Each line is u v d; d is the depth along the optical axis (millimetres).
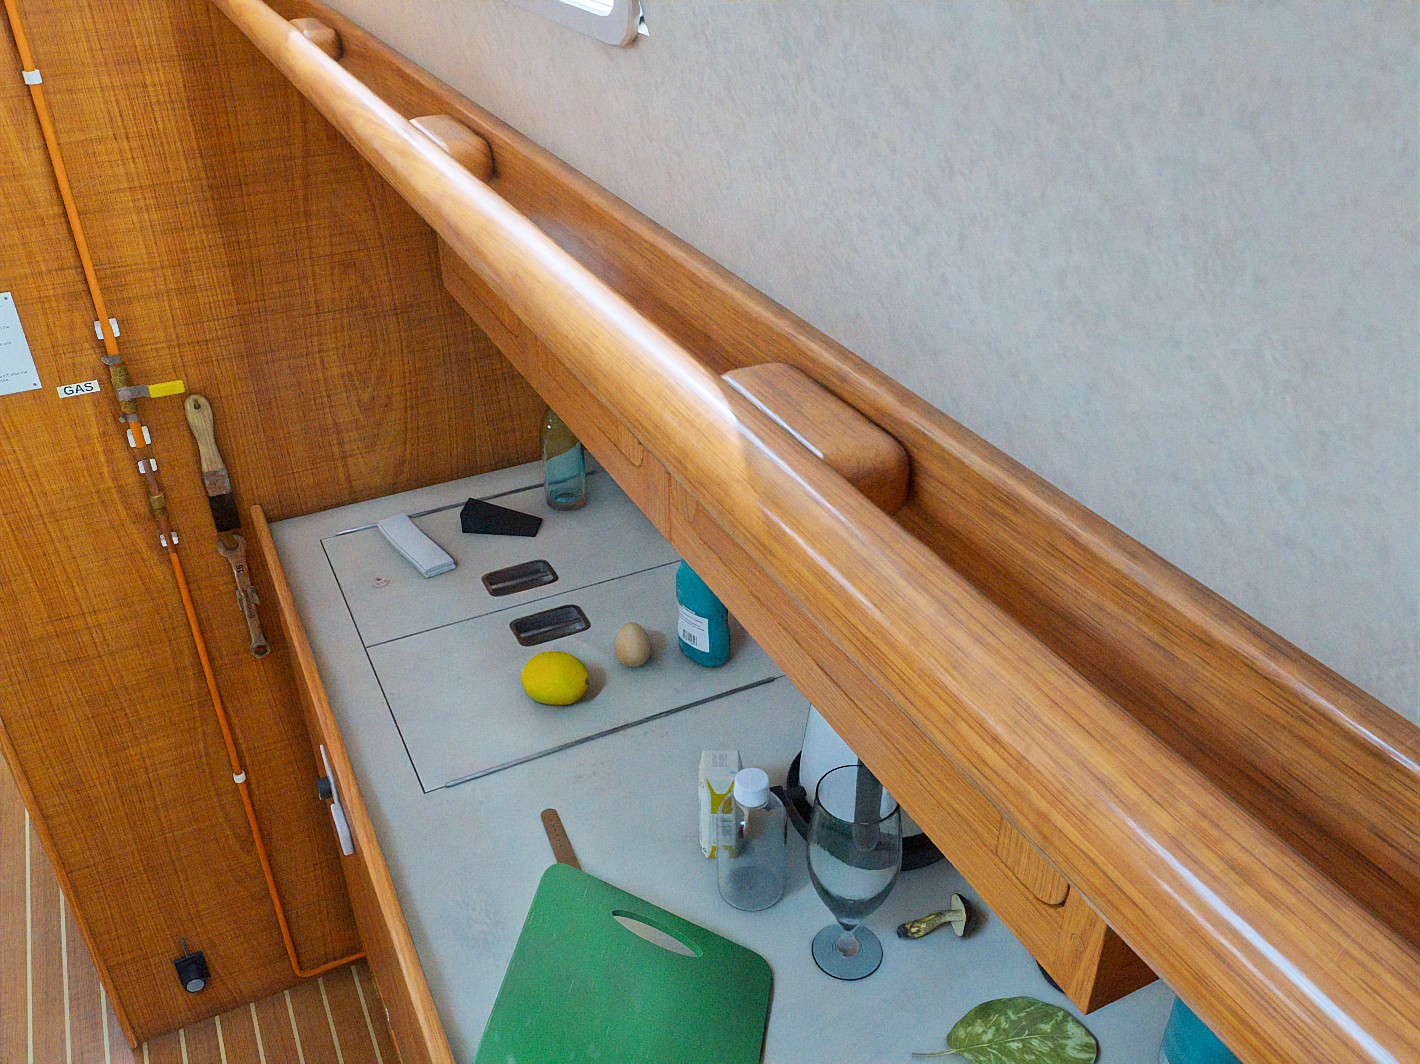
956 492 294
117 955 1886
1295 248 175
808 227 323
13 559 1527
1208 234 190
